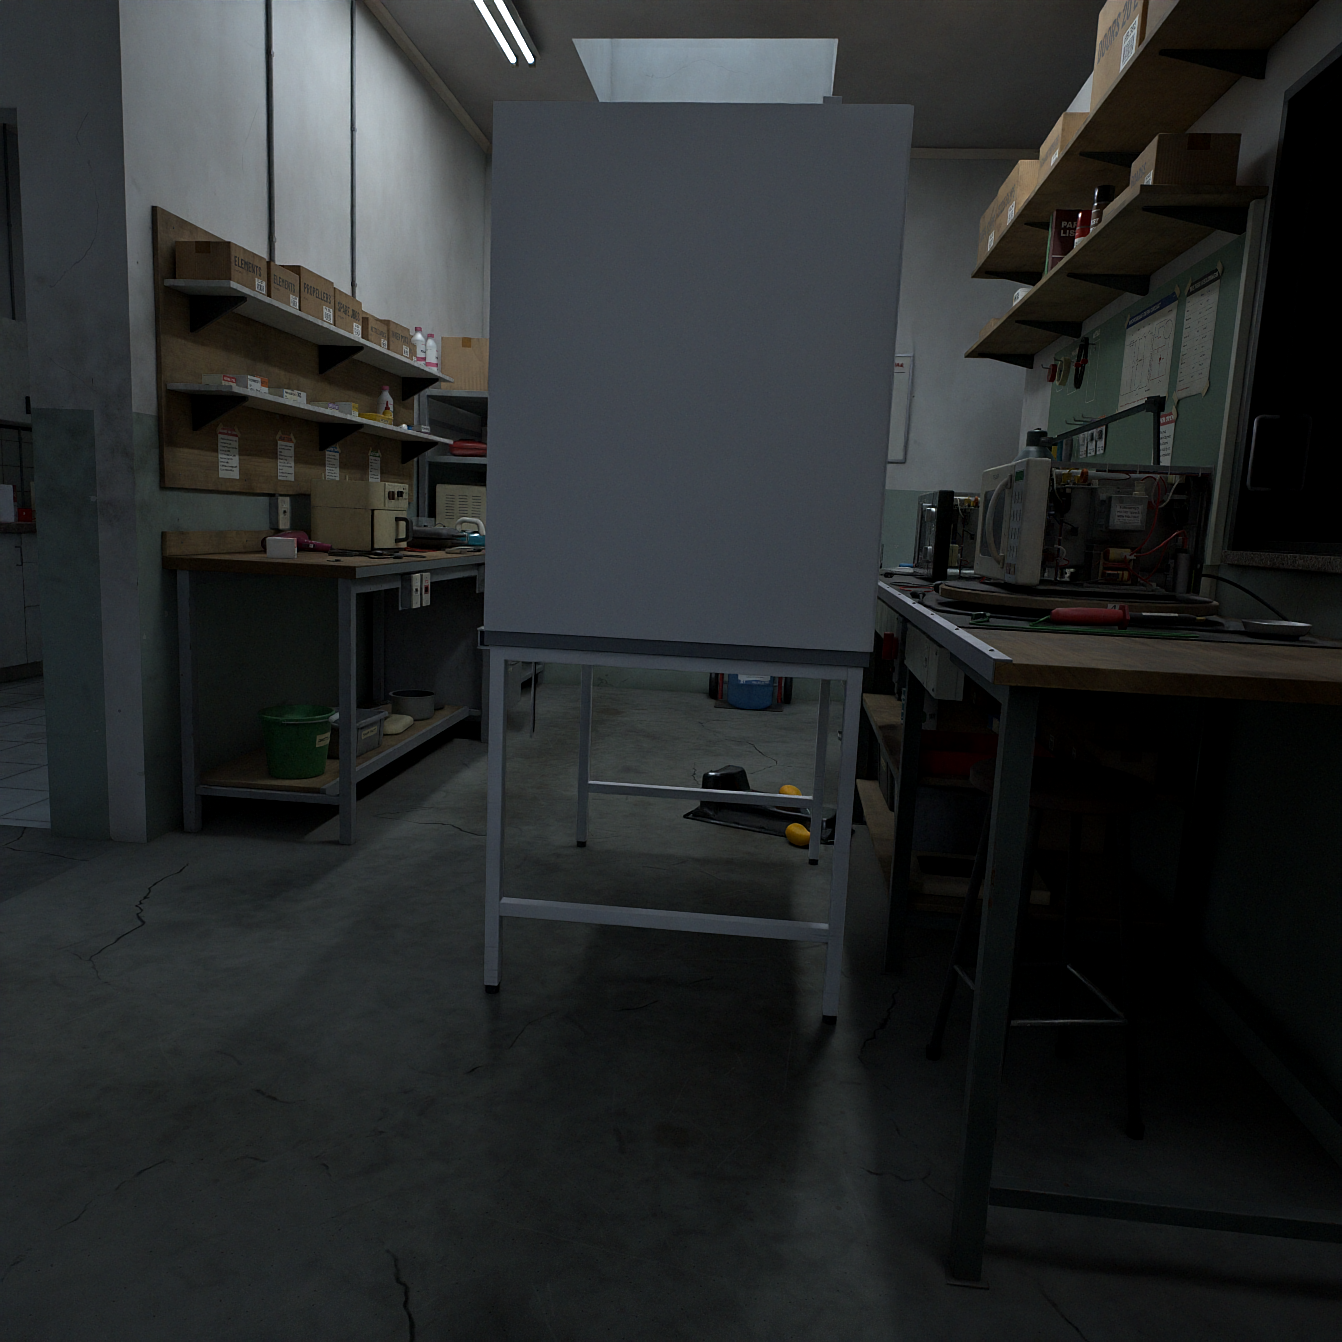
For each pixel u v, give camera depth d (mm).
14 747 4236
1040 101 5062
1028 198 3448
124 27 2816
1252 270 2310
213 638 3446
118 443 2969
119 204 2868
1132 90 2558
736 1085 1944
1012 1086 1986
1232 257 2413
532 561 2101
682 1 4249
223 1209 1539
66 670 3090
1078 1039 2184
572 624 2112
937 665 1863
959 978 2456
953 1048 2122
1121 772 1901
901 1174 1699
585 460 2060
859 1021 2219
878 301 1960
